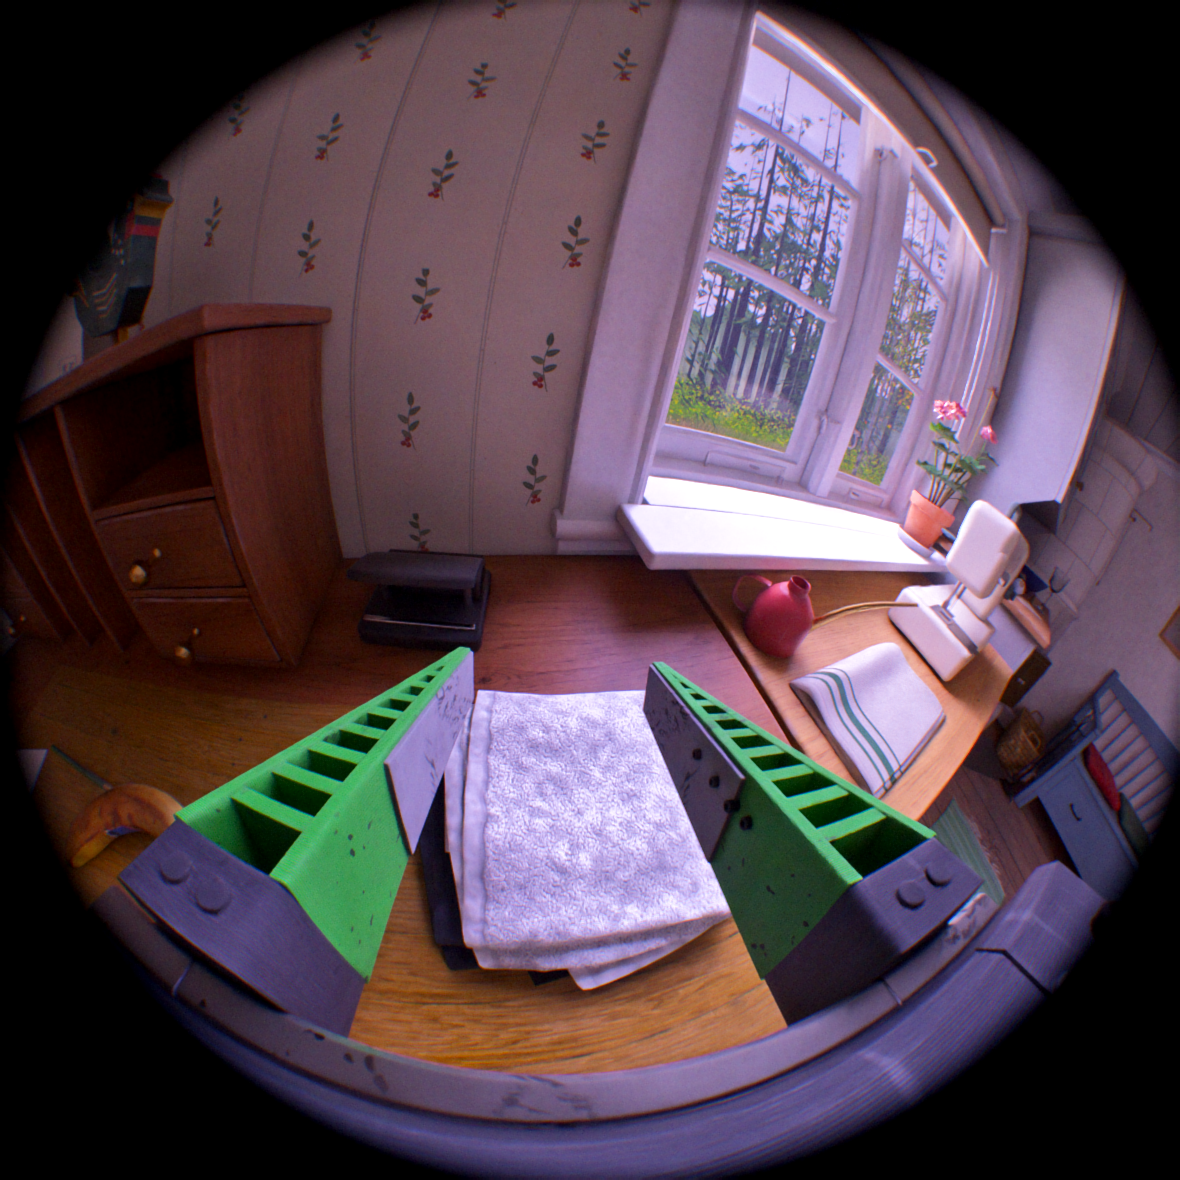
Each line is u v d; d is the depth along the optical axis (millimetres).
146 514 98
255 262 124
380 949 93
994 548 288
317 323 181
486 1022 75
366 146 93
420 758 60
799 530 475
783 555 391
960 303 386
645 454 384
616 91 104
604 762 175
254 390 133
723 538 388
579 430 345
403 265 200
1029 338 278
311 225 130
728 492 531
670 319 293
